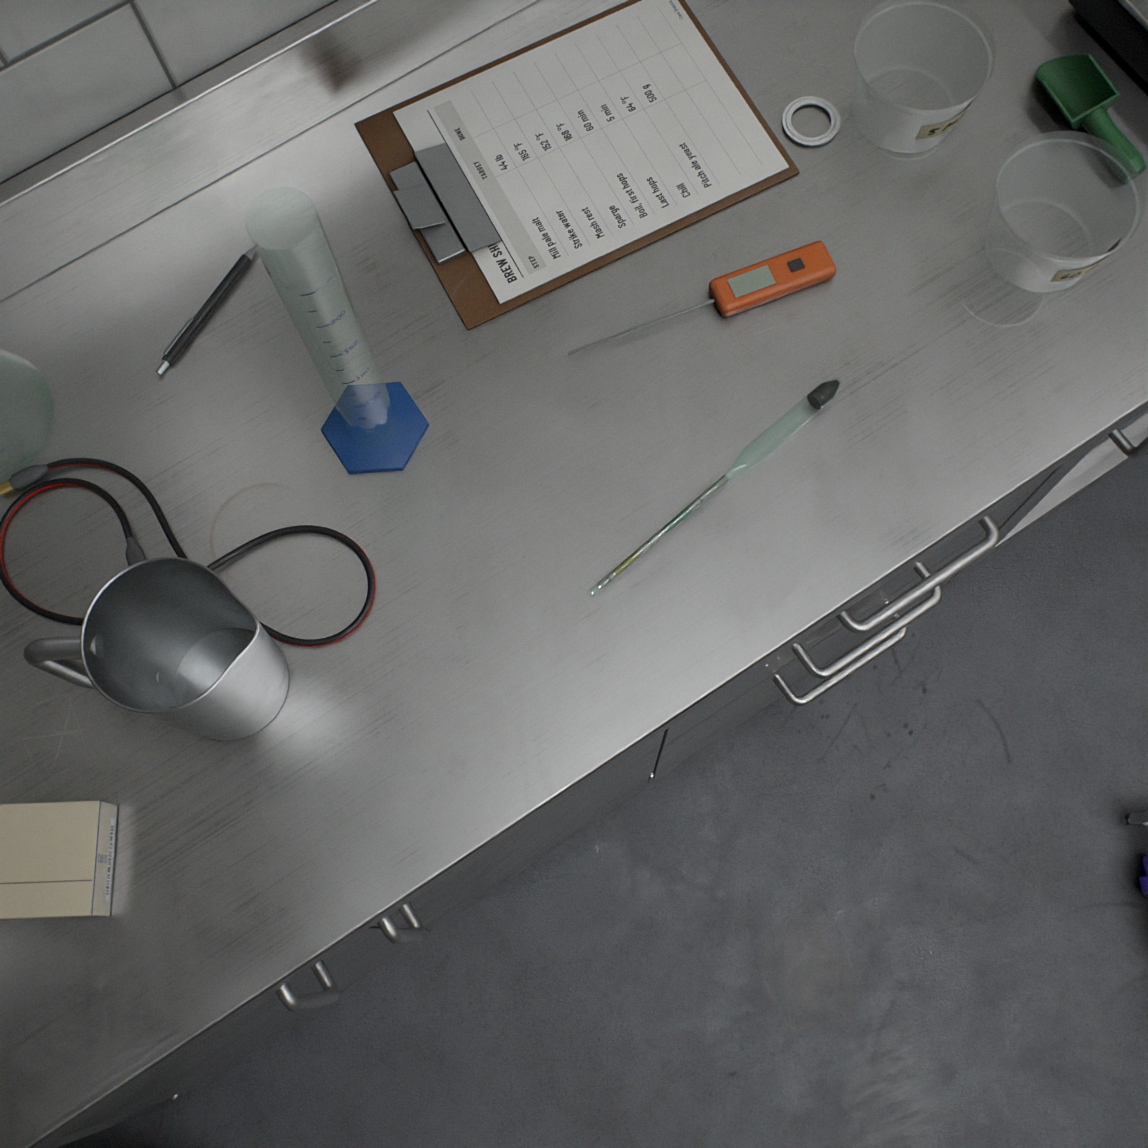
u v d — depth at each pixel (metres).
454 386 1.017
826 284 1.035
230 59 0.998
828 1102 1.680
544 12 1.124
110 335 1.040
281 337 1.035
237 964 0.888
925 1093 1.680
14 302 1.052
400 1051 1.715
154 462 1.005
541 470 0.993
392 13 1.035
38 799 0.927
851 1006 1.715
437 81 1.105
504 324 1.032
